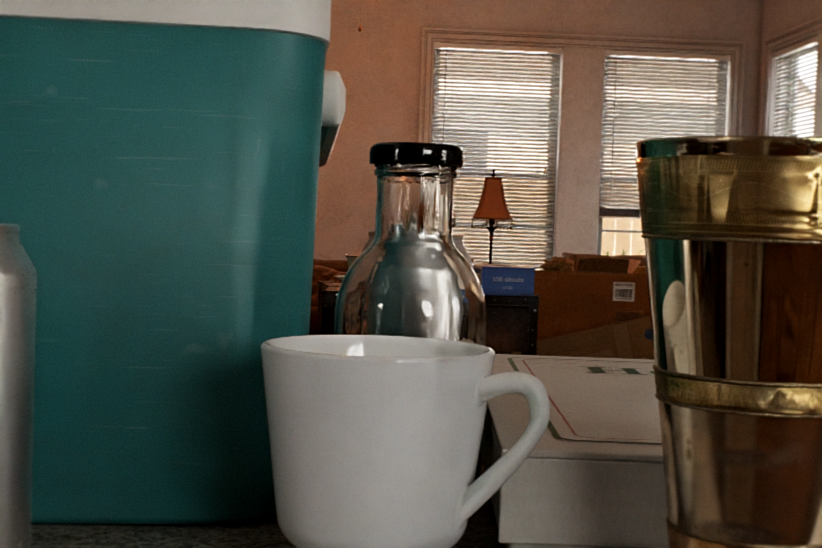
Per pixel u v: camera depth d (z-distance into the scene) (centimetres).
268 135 52.5
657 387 43.7
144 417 52.5
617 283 452.1
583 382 70.9
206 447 52.9
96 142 51.5
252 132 52.3
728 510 41.3
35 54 51.0
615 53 708.2
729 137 39.6
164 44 51.6
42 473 52.2
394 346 50.7
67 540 50.2
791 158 39.0
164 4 51.3
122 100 51.5
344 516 43.6
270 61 52.3
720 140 39.8
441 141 705.1
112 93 51.5
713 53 710.4
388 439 43.1
